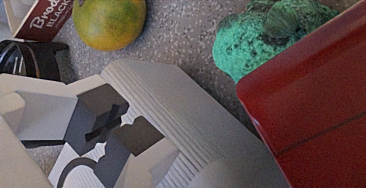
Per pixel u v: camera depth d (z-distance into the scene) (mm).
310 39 100
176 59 328
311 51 96
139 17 341
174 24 337
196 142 206
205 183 188
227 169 192
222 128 235
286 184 204
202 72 304
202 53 307
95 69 417
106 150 103
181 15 333
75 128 112
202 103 258
